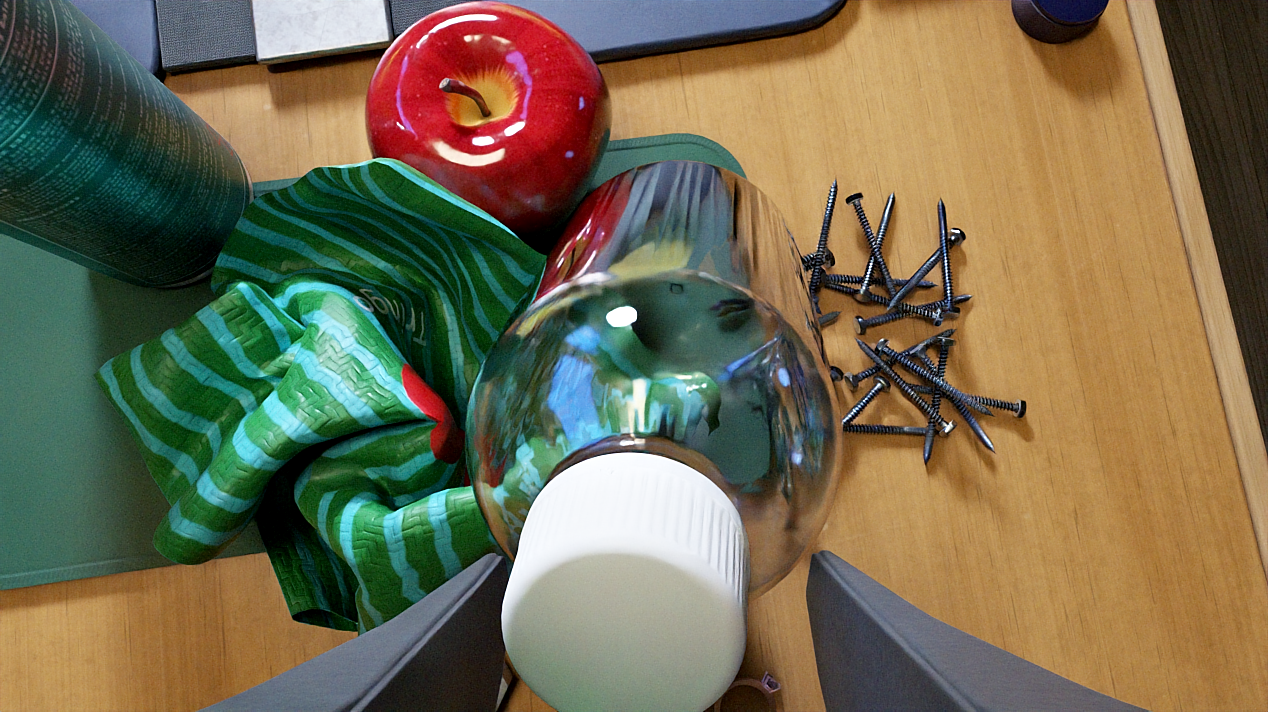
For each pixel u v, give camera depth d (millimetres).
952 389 311
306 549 290
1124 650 316
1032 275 337
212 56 332
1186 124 1321
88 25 227
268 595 307
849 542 318
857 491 321
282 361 280
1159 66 353
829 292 333
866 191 339
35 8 200
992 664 86
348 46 330
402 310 291
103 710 300
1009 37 352
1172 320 336
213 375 275
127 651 303
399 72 269
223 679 303
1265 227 1299
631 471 112
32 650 302
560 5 338
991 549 320
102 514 306
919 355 320
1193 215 343
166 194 264
